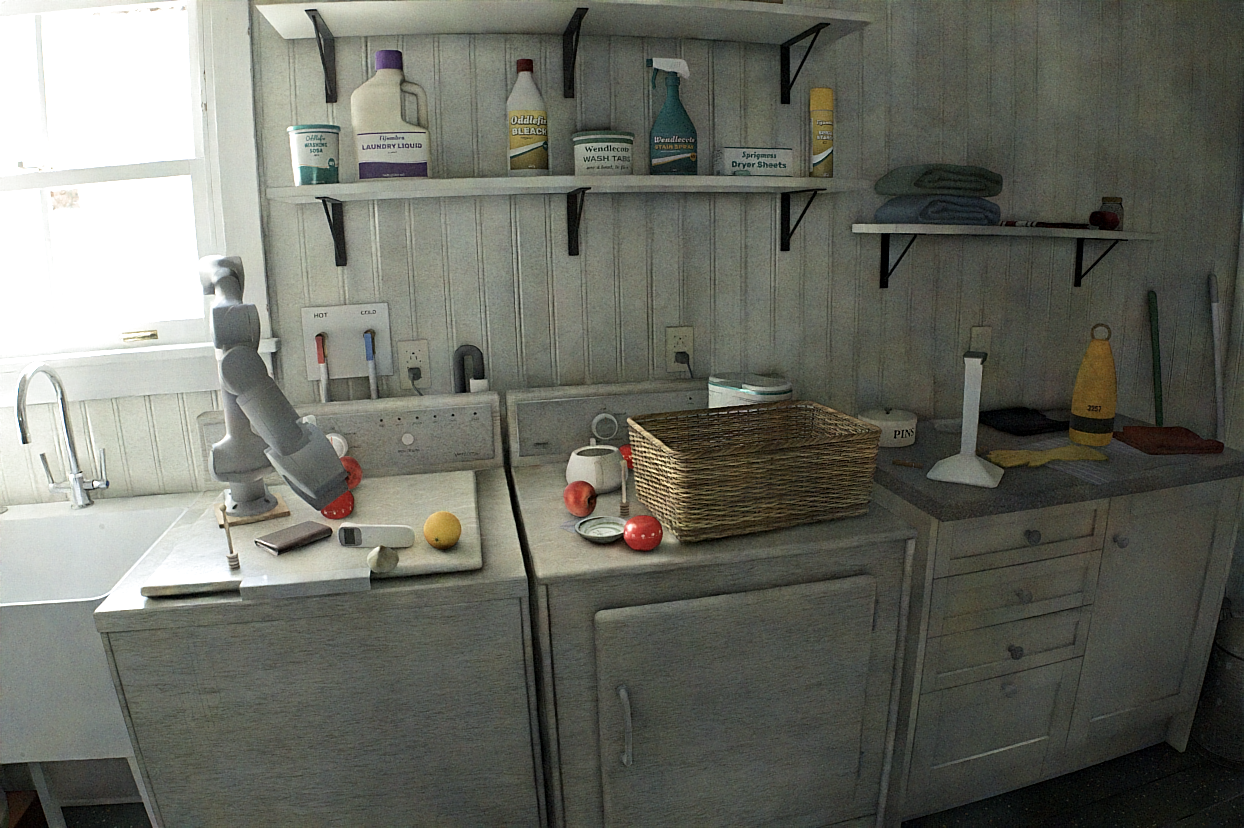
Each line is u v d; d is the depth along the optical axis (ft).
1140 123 6.992
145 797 4.307
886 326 6.813
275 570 3.858
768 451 4.347
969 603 5.397
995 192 6.062
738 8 5.012
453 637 3.978
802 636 4.405
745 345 6.539
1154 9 6.747
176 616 3.602
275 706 3.832
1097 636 5.797
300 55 5.205
